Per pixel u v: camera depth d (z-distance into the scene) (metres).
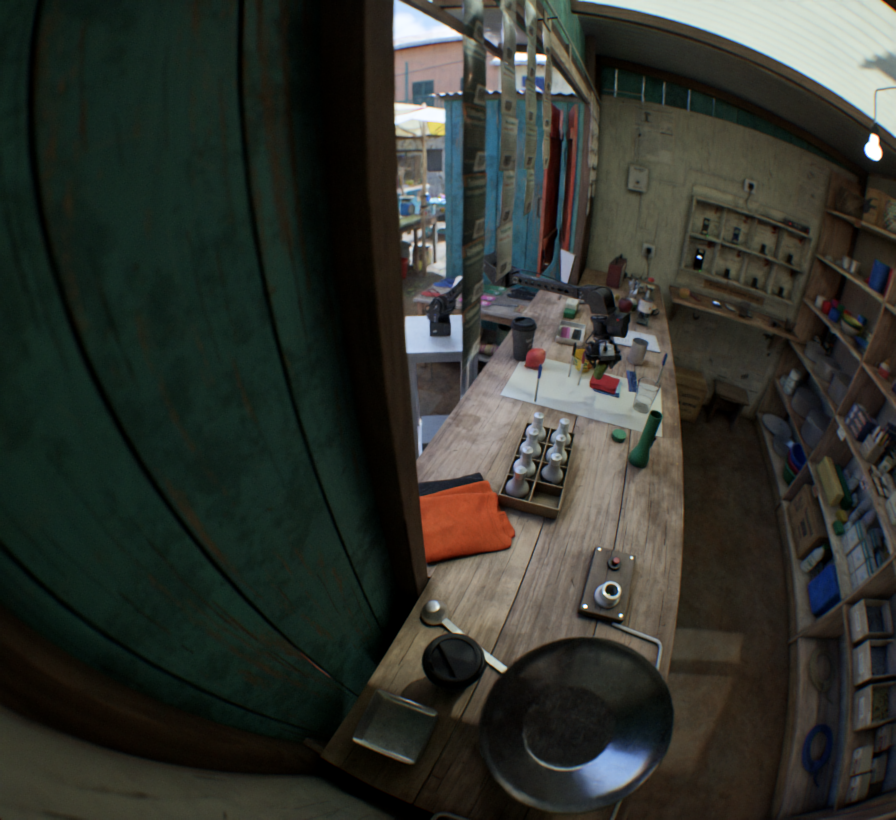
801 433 1.697
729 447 2.279
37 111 0.065
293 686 0.427
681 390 2.424
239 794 0.189
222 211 0.217
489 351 2.811
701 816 0.556
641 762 0.263
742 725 0.847
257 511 0.328
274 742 0.355
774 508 1.779
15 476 0.110
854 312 1.461
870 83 0.347
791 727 0.704
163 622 0.223
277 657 0.385
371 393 0.424
